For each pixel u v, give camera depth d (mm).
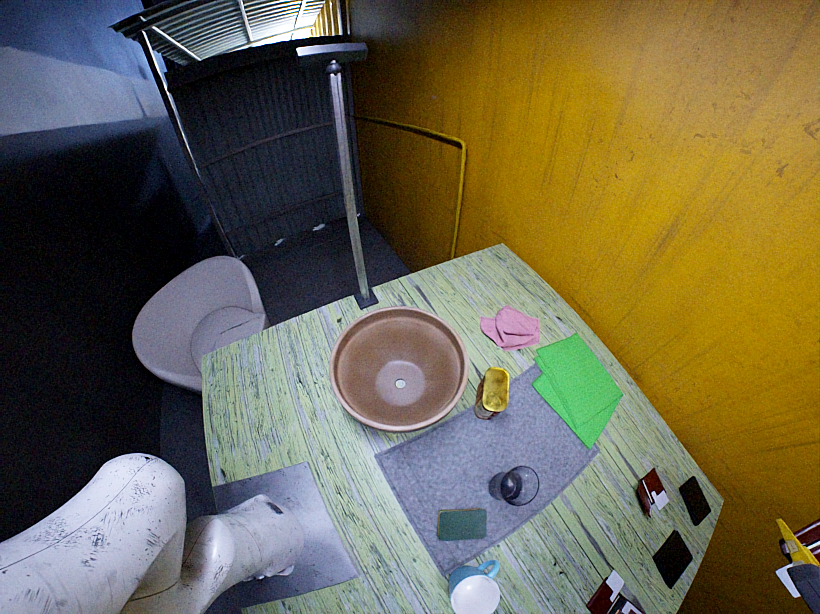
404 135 1319
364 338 579
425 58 799
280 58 1198
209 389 547
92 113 755
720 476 263
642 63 229
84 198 787
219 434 466
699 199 261
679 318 380
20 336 361
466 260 878
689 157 247
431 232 1549
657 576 185
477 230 1127
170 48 959
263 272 2196
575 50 328
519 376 579
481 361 619
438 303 749
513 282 805
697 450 334
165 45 866
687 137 232
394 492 412
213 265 1302
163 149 1899
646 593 171
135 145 1335
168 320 1091
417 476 435
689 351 362
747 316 220
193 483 925
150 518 95
